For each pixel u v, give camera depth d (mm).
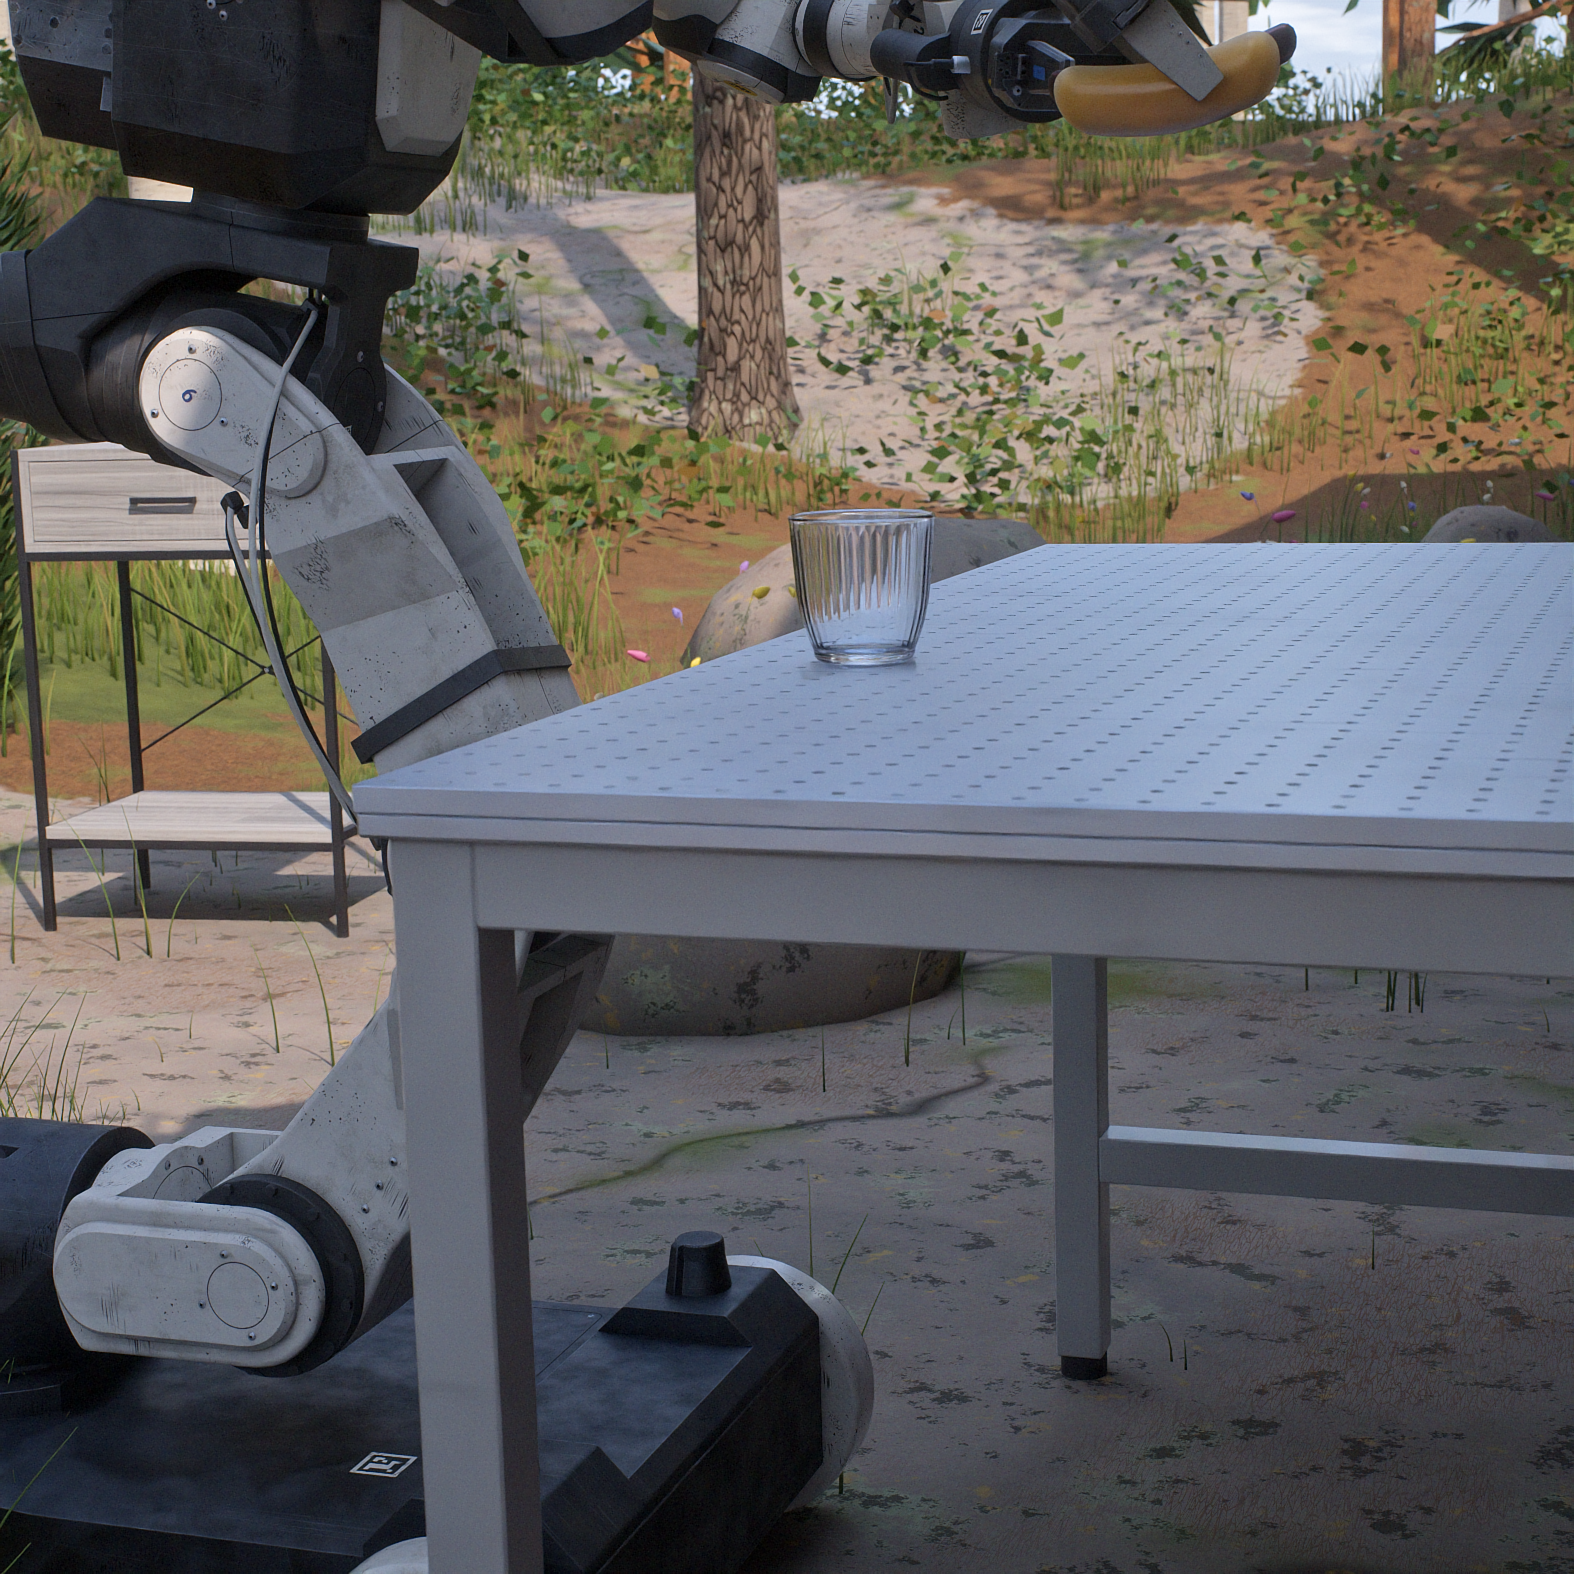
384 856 1828
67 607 7270
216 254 1797
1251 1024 3631
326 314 1842
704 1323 2017
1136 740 1263
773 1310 2064
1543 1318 2549
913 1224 2867
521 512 9530
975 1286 2678
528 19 1510
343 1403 1981
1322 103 18022
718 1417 1907
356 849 5061
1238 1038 3563
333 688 4257
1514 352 12187
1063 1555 2091
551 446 11213
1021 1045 3560
